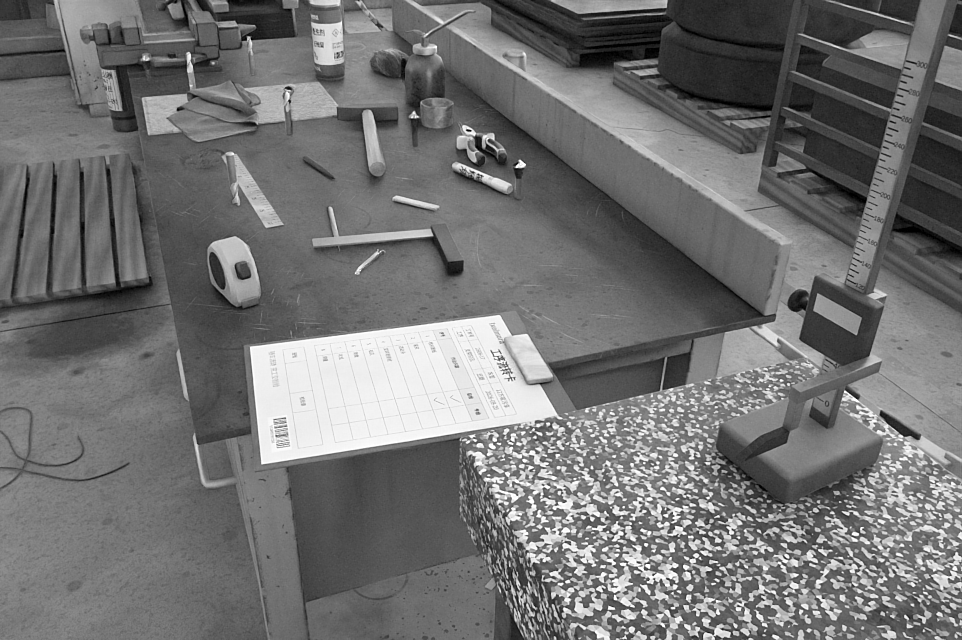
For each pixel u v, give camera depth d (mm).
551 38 5265
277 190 1390
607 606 650
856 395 1245
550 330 1041
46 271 2814
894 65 2904
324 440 851
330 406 899
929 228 2865
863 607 654
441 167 1489
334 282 1133
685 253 1216
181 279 1132
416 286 1128
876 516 737
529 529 717
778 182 3509
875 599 660
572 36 5133
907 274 2980
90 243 2992
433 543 1193
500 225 1293
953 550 705
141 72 1911
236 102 1676
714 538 712
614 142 1344
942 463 1110
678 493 757
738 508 742
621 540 708
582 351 1003
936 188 2897
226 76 1936
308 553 1116
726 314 1081
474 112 1749
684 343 1107
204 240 1231
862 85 3112
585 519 728
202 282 1127
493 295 1112
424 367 963
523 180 1445
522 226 1291
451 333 1025
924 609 653
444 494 1154
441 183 1428
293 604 1078
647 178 1274
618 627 634
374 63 1985
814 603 656
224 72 1963
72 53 4115
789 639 627
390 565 1183
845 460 759
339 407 897
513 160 1524
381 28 3167
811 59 4060
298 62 2046
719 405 868
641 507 741
